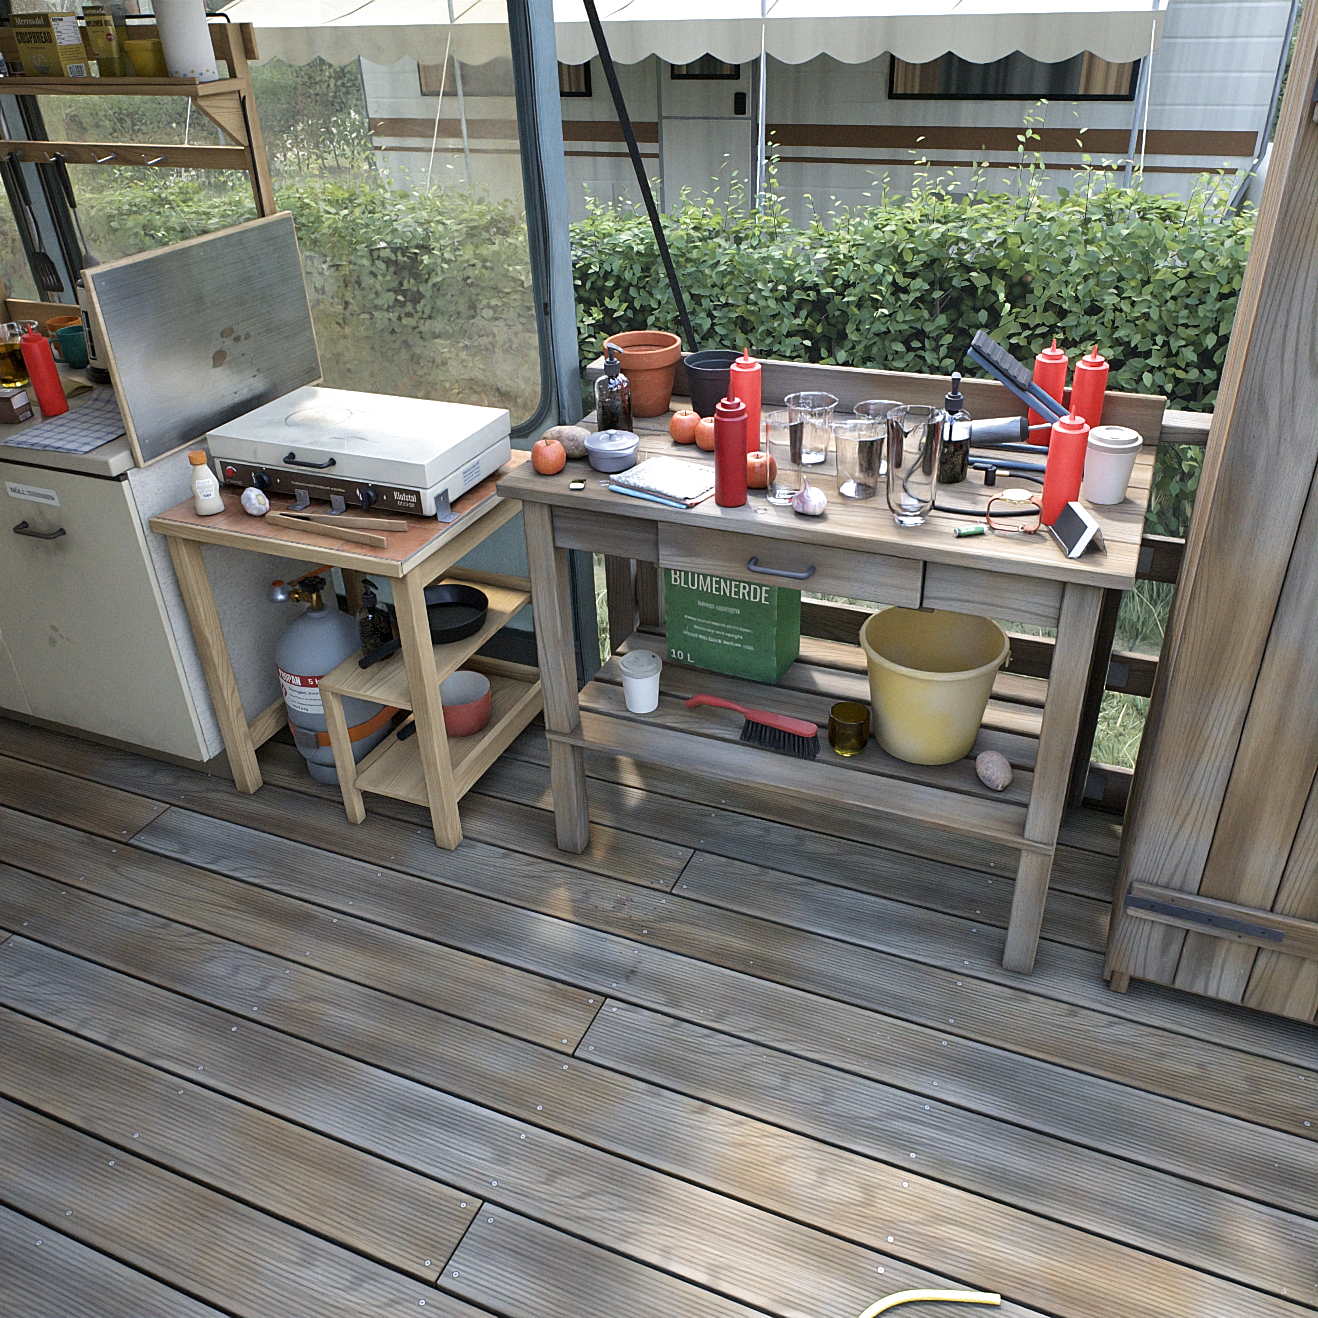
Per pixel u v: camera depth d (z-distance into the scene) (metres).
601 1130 1.906
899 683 2.099
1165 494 4.837
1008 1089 1.946
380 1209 1.798
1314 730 1.710
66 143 2.707
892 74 6.480
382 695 2.368
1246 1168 1.807
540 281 2.484
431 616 2.637
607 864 2.466
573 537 2.093
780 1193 1.798
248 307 2.501
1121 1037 2.031
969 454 2.104
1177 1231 1.723
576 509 2.059
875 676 2.152
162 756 2.837
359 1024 2.115
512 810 2.634
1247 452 1.559
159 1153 1.898
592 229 4.959
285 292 2.597
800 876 2.422
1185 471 4.190
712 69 6.818
